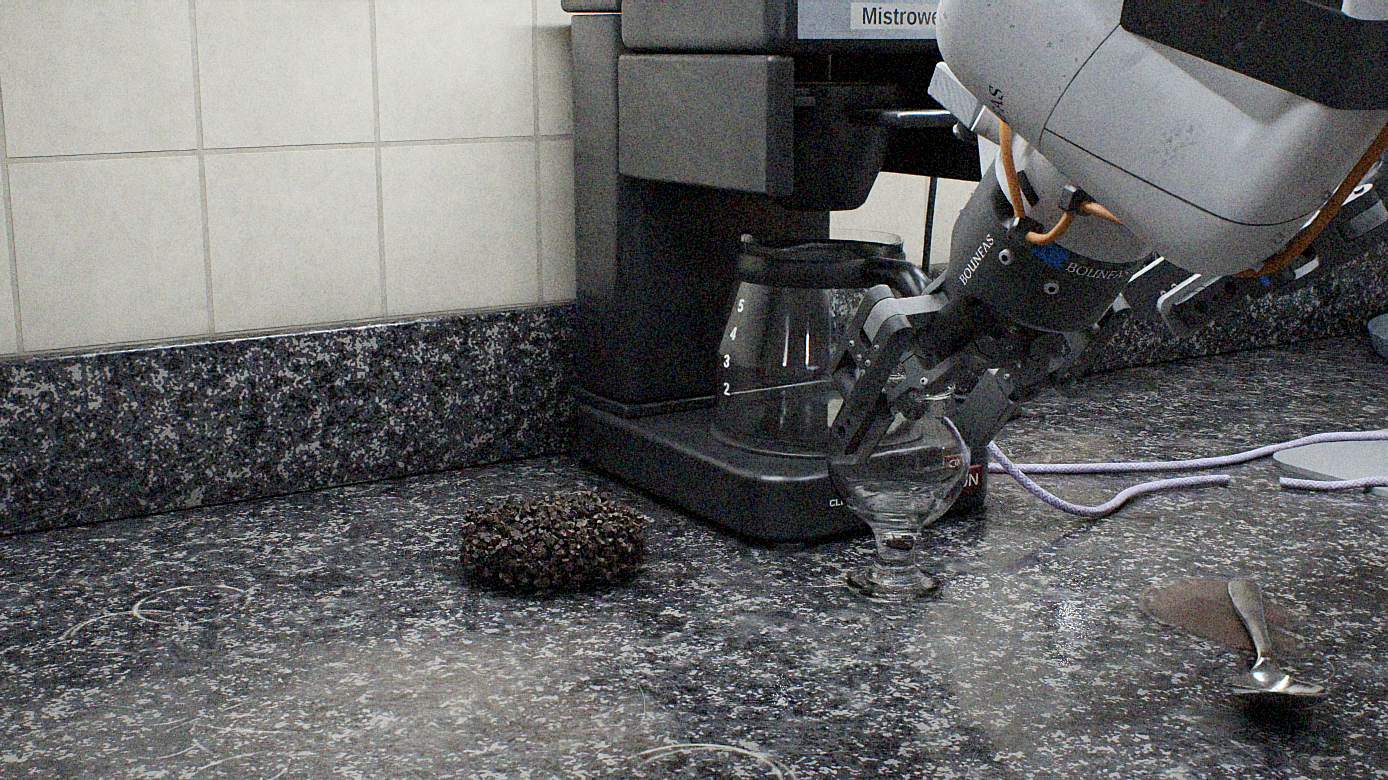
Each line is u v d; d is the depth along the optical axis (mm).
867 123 839
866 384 693
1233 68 478
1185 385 1272
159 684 685
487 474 1018
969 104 687
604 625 755
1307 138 467
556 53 1025
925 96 914
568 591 801
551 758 614
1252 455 1042
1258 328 1416
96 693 675
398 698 671
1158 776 596
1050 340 708
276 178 945
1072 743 625
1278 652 716
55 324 894
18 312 882
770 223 1010
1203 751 616
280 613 771
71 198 886
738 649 724
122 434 913
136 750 620
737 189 837
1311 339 1459
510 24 1005
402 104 978
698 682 687
